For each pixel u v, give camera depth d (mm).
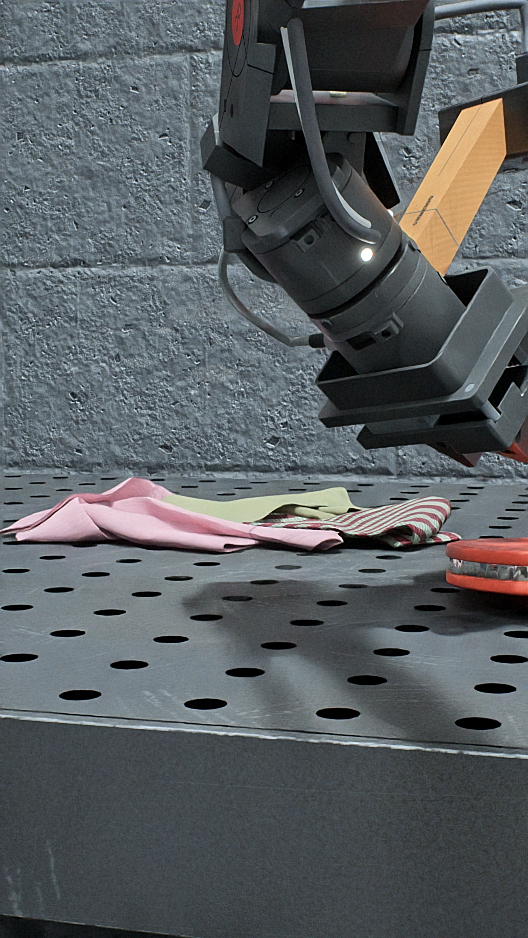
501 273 1279
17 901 504
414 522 870
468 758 452
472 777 453
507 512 1057
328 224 576
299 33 518
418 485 1251
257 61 552
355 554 859
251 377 1355
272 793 472
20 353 1421
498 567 652
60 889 498
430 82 1281
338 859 468
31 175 1400
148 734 483
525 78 663
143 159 1365
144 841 487
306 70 524
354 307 600
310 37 540
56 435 1419
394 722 486
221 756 476
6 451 1436
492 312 613
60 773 494
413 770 458
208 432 1373
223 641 616
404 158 1294
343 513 974
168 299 1371
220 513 953
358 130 590
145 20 1351
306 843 471
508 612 677
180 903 486
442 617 666
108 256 1385
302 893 473
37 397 1421
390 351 612
